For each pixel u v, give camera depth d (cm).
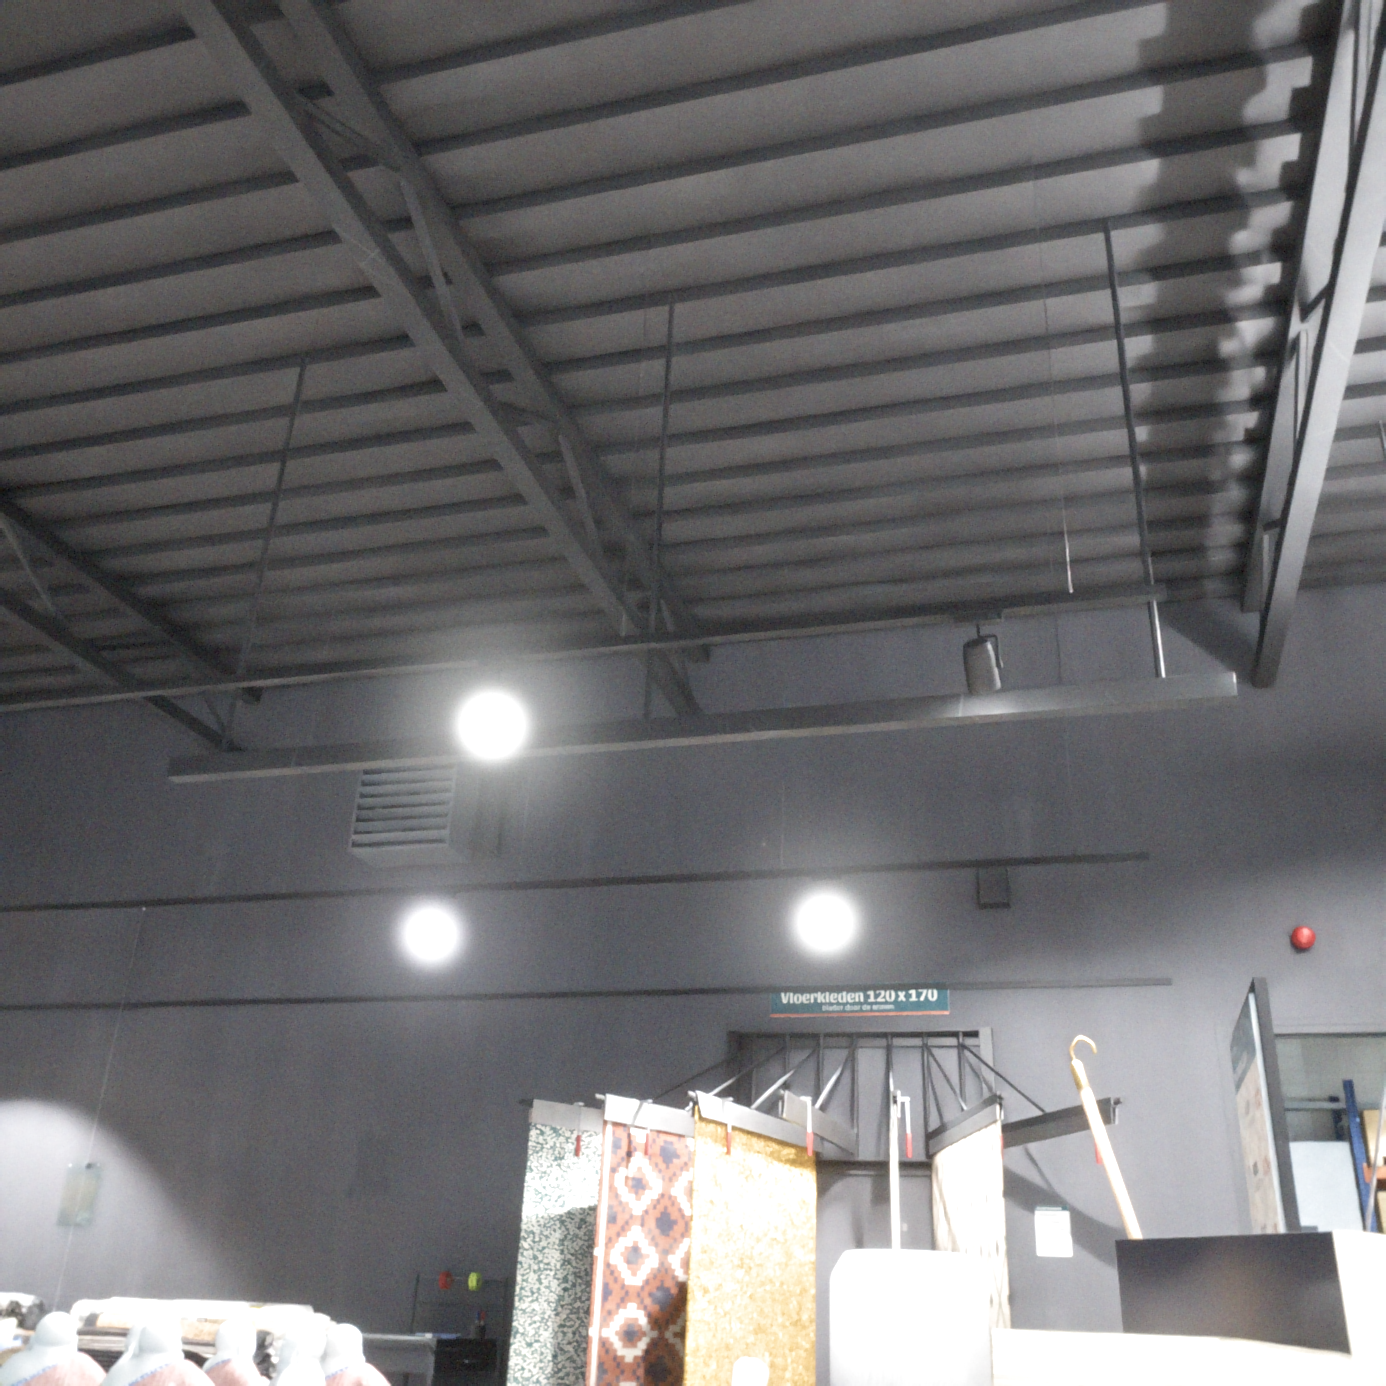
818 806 721.0
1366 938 618.0
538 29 417.9
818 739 737.8
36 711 908.5
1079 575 690.0
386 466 638.5
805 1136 616.1
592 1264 568.2
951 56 412.5
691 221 488.2
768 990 684.7
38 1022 801.7
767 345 537.8
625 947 717.6
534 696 801.6
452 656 430.6
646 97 438.1
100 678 728.0
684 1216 574.0
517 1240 667.6
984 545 674.8
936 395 573.2
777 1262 573.1
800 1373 574.6
